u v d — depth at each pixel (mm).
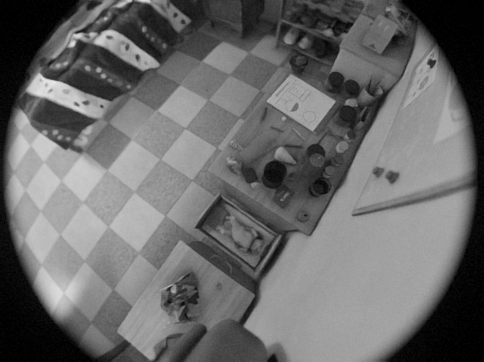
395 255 276
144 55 1517
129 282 1264
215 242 1155
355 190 604
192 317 832
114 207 1411
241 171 840
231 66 1718
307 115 891
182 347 287
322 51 1572
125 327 823
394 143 477
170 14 1514
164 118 1598
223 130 1546
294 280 630
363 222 437
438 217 233
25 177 1514
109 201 1425
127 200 1422
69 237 1359
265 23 1861
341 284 368
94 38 1251
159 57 1640
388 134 556
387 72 784
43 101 1109
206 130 1552
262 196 808
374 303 255
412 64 697
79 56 1202
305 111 897
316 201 793
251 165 846
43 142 1600
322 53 1570
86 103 1309
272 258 1239
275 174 826
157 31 1513
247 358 291
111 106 1660
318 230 720
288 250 971
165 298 820
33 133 1637
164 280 879
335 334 286
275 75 1672
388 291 245
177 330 817
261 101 931
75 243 1346
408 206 313
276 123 896
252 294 851
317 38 1679
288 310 519
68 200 1439
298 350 347
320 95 919
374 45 764
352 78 918
